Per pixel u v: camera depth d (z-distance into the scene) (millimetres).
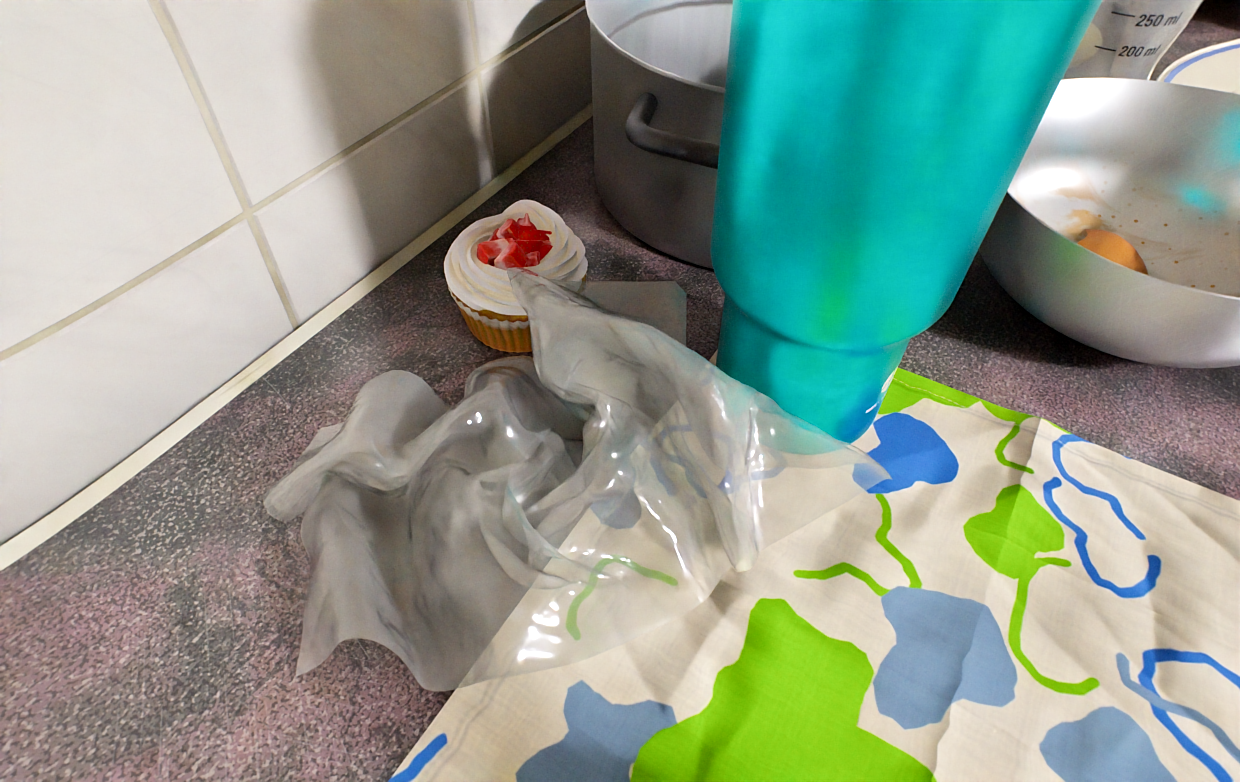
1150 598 297
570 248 359
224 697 260
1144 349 339
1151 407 364
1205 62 556
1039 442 342
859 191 219
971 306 407
